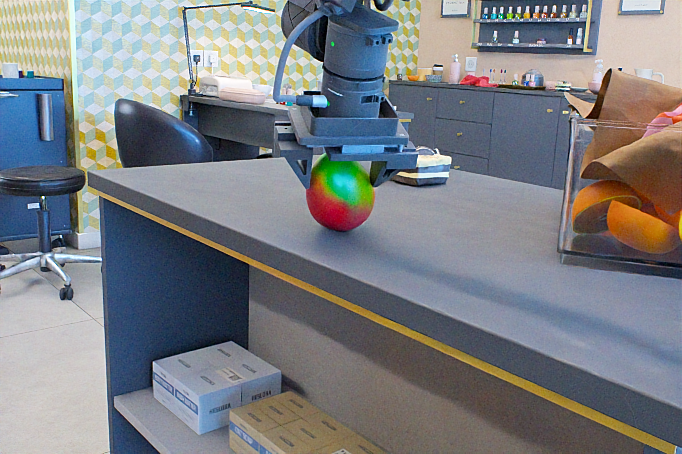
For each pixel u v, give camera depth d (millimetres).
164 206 854
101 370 2195
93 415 1922
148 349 1140
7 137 3154
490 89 3843
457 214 850
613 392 413
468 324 496
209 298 1194
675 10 3365
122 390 1125
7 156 3171
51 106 3197
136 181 975
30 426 1851
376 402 1005
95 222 3529
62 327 2519
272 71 4007
